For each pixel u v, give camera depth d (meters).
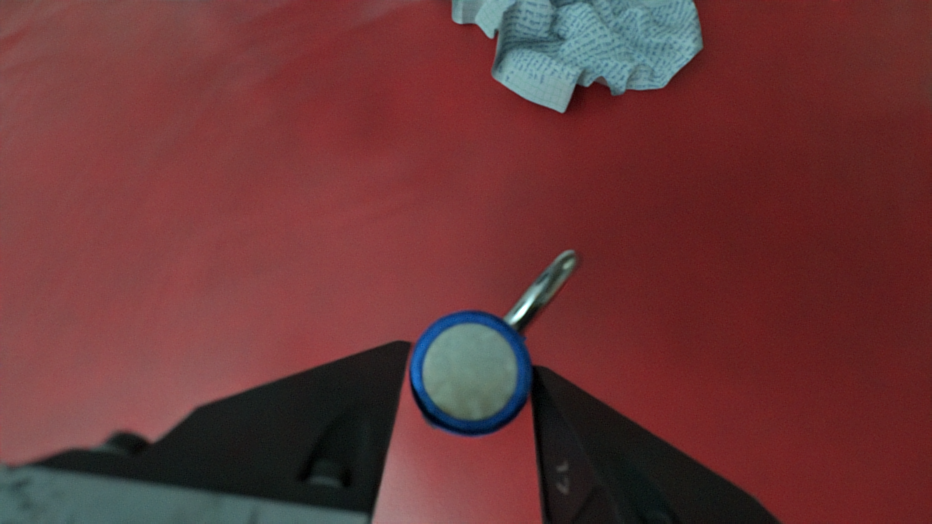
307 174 0.271
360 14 0.311
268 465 0.054
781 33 0.275
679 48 0.249
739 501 0.070
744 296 0.224
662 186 0.248
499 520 0.200
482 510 0.202
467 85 0.283
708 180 0.247
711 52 0.275
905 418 0.200
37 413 0.235
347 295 0.242
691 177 0.248
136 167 0.284
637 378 0.215
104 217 0.273
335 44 0.304
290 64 0.301
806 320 0.218
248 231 0.261
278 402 0.069
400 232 0.252
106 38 0.325
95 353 0.244
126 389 0.236
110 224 0.271
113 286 0.257
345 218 0.258
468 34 0.297
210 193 0.272
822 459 0.197
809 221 0.234
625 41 0.278
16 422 0.235
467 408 0.086
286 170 0.273
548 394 0.099
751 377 0.211
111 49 0.321
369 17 0.309
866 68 0.262
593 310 0.228
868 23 0.272
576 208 0.248
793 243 0.231
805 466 0.197
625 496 0.069
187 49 0.314
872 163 0.242
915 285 0.219
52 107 0.307
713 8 0.286
